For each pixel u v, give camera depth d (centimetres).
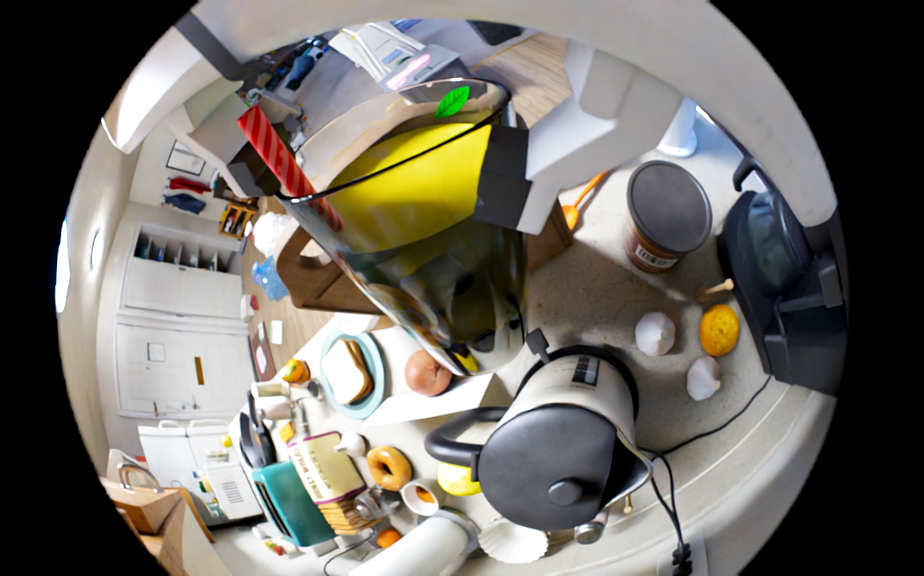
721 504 13.2
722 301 26.0
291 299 20.0
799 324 9.3
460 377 44.7
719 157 24.8
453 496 42.8
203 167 211.2
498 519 32.6
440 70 104.0
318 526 46.0
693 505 17.8
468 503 41.3
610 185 35.8
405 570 25.6
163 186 174.9
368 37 125.2
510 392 40.6
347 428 56.1
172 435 86.2
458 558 39.4
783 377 12.6
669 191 20.4
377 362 51.0
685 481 24.2
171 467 69.3
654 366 31.0
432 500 41.5
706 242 27.7
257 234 204.1
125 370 95.6
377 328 43.8
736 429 21.0
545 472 16.3
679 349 29.3
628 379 31.2
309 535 42.1
